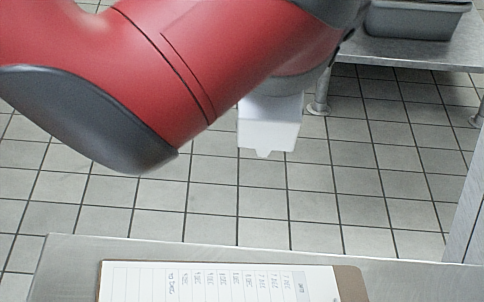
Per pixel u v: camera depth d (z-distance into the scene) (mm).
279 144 672
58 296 948
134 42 417
